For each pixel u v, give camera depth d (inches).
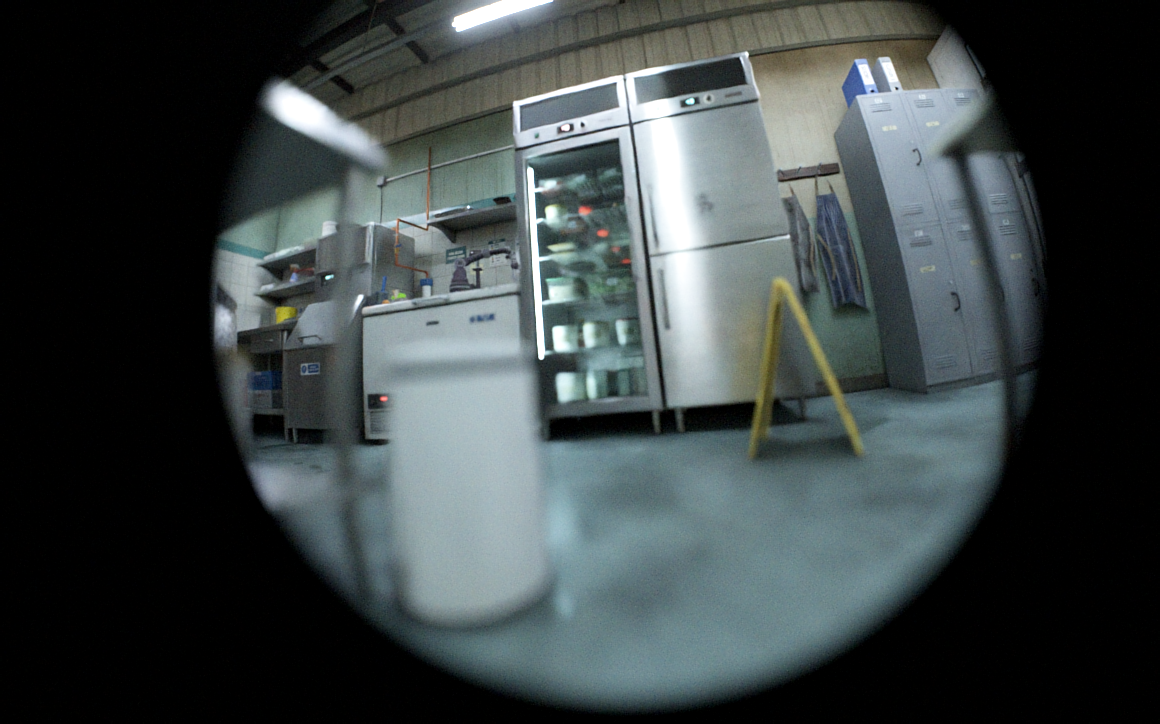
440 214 109.43
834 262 92.11
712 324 69.25
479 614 19.16
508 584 20.47
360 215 127.36
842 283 91.42
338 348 23.19
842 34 104.55
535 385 26.23
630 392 76.23
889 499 29.06
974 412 49.10
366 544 29.64
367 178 129.54
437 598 19.03
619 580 23.51
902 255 74.68
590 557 27.05
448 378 21.62
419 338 81.81
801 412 67.38
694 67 79.16
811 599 18.52
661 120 77.69
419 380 21.48
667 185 75.20
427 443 20.76
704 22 115.20
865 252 91.78
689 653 15.87
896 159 77.78
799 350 65.59
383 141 134.17
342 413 22.52
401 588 21.94
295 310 109.40
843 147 94.29
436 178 122.60
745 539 27.11
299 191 28.08
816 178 96.11
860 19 105.11
